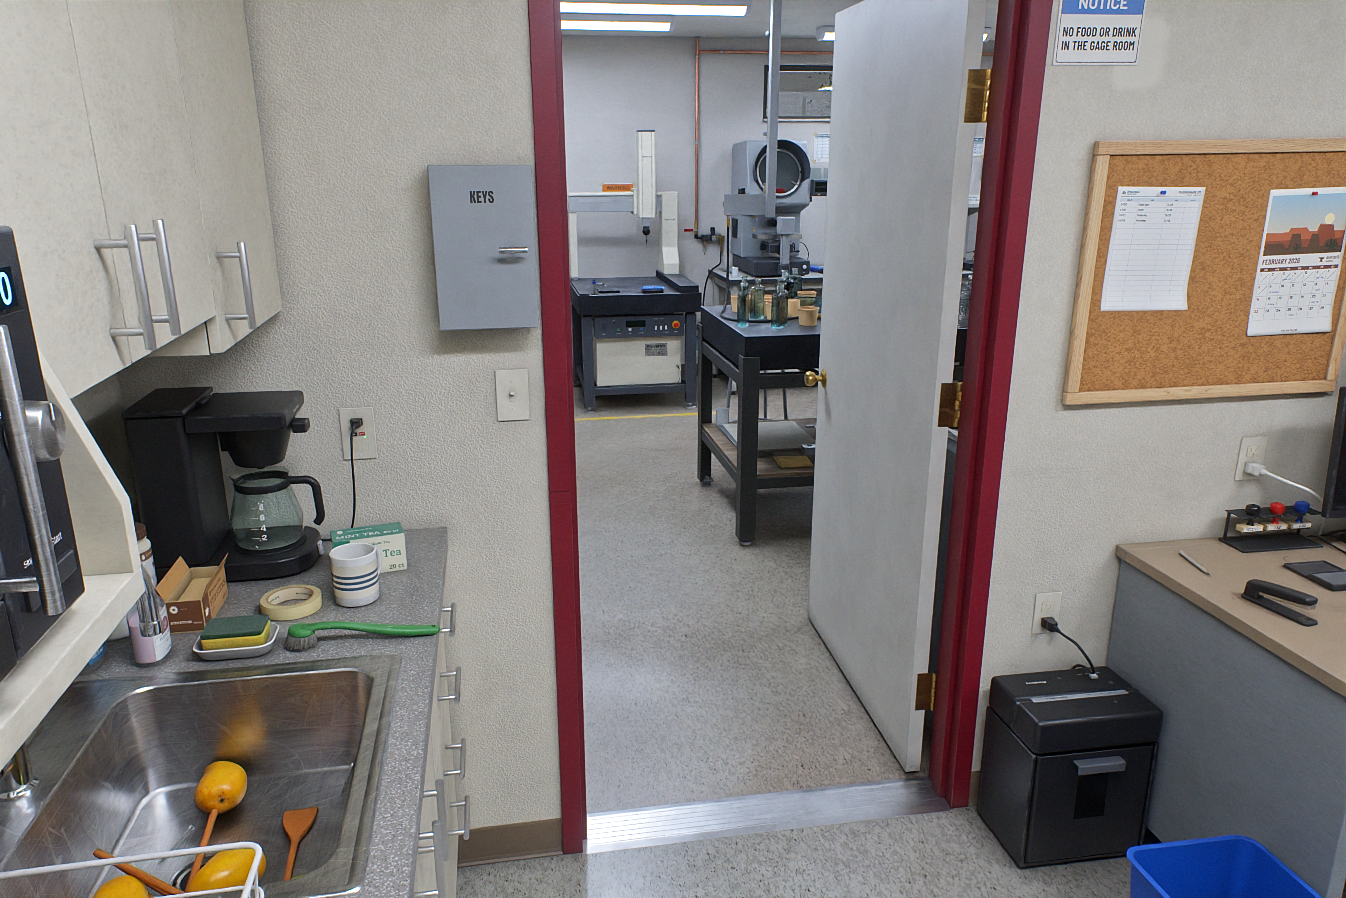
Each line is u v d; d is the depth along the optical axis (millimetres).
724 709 3133
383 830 1194
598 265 7542
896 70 2626
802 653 3484
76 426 786
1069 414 2381
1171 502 2505
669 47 7173
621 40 7103
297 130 1907
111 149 1129
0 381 566
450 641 2275
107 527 811
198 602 1681
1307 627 2070
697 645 3543
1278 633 2044
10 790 1257
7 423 574
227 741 1559
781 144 7004
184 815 1492
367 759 1330
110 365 1087
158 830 1460
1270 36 2190
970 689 2554
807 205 7101
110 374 1085
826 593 3474
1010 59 2133
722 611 3808
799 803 2670
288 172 1926
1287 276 2353
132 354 1153
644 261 7594
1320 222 2325
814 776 2795
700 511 4886
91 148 1073
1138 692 2432
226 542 1979
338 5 1857
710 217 7583
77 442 787
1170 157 2216
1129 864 2455
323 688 1567
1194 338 2360
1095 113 2172
